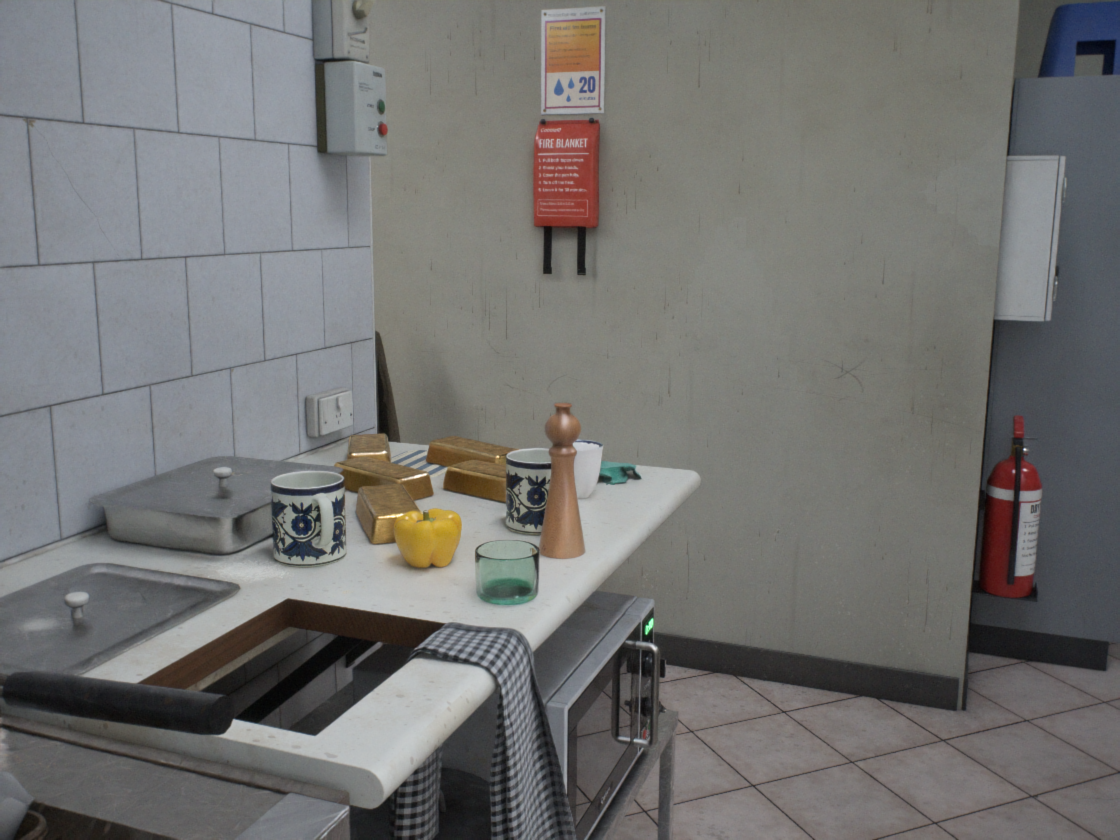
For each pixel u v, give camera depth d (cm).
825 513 312.5
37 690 64.3
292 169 206.0
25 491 152.2
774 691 319.4
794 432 311.7
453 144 334.8
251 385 198.9
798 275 303.8
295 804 93.1
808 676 321.4
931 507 301.4
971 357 291.0
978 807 258.0
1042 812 256.0
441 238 341.8
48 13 149.9
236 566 150.0
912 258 292.1
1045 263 288.3
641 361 324.8
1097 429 323.9
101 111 160.2
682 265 315.3
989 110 279.2
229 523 152.8
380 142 217.3
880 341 298.8
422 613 133.1
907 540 305.4
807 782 268.7
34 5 147.6
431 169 339.0
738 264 309.3
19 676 65.6
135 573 145.9
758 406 314.2
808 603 318.9
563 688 155.1
